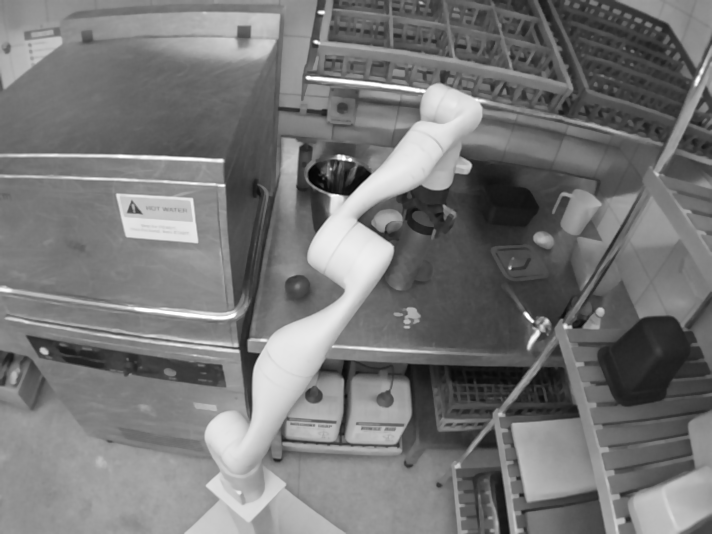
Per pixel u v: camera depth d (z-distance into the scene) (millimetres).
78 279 927
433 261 1401
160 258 884
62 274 916
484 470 1592
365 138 1545
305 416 1617
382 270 666
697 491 614
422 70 898
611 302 1376
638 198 751
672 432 806
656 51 1046
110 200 778
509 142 1547
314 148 1549
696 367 943
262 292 1231
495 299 1322
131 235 839
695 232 592
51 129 758
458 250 1451
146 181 753
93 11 1129
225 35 1171
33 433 1616
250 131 961
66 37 1111
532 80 815
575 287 1403
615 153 1557
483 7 924
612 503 694
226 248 867
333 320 679
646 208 1369
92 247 860
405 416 1637
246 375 1232
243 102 883
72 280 929
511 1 1096
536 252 1491
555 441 1222
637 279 1400
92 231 829
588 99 839
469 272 1388
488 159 1599
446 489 1766
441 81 892
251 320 1160
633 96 993
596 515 1051
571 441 1225
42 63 1002
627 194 1484
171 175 747
